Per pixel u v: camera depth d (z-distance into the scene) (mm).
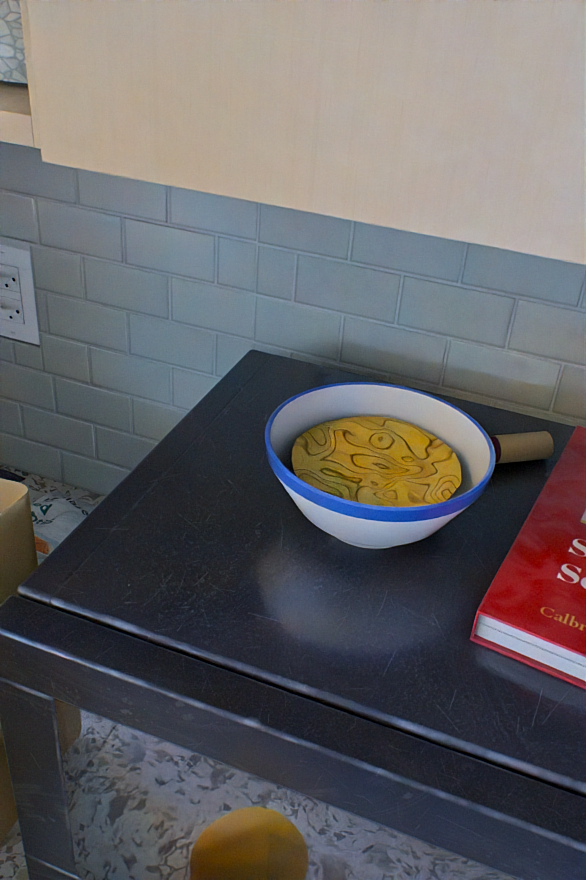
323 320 826
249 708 450
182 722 463
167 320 896
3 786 664
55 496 1040
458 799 414
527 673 481
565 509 572
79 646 479
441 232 410
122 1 411
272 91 406
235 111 418
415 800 424
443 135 388
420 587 534
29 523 601
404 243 758
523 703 463
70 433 1030
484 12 357
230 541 559
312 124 407
